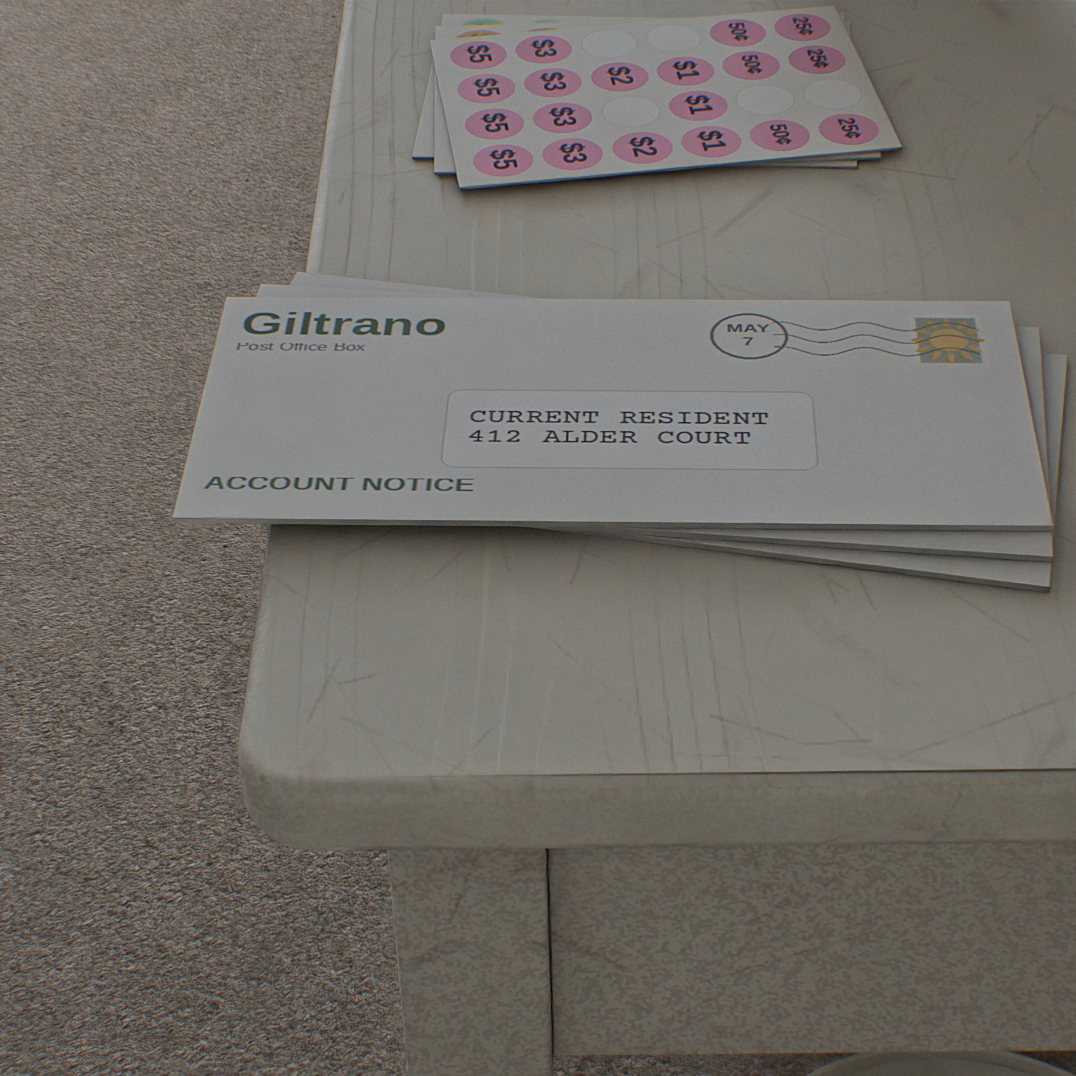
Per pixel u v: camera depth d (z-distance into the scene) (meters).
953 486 0.645
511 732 0.585
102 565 1.782
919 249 0.745
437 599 0.623
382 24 0.864
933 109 0.810
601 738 0.583
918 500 0.640
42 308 2.043
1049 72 0.828
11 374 1.970
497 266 0.742
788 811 0.575
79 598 1.754
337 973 1.480
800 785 0.571
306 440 0.666
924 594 0.621
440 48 0.842
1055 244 0.746
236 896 1.530
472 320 0.709
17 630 1.729
